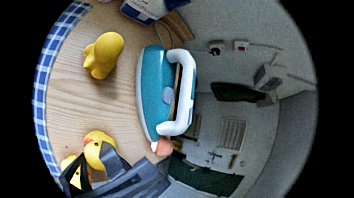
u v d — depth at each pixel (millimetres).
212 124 1520
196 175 1500
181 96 161
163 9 120
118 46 83
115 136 159
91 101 111
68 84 59
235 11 120
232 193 830
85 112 99
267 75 305
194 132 1604
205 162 1447
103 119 135
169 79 201
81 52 69
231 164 1108
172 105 348
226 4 108
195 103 1789
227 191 931
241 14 118
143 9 109
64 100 54
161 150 219
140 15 128
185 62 156
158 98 183
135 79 195
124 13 105
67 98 60
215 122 1492
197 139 1650
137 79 196
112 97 153
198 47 423
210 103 1599
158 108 187
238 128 1210
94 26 67
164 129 182
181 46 367
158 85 179
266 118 881
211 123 1535
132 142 200
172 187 1512
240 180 875
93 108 115
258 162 769
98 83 121
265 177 412
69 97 65
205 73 781
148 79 177
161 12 130
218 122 1457
